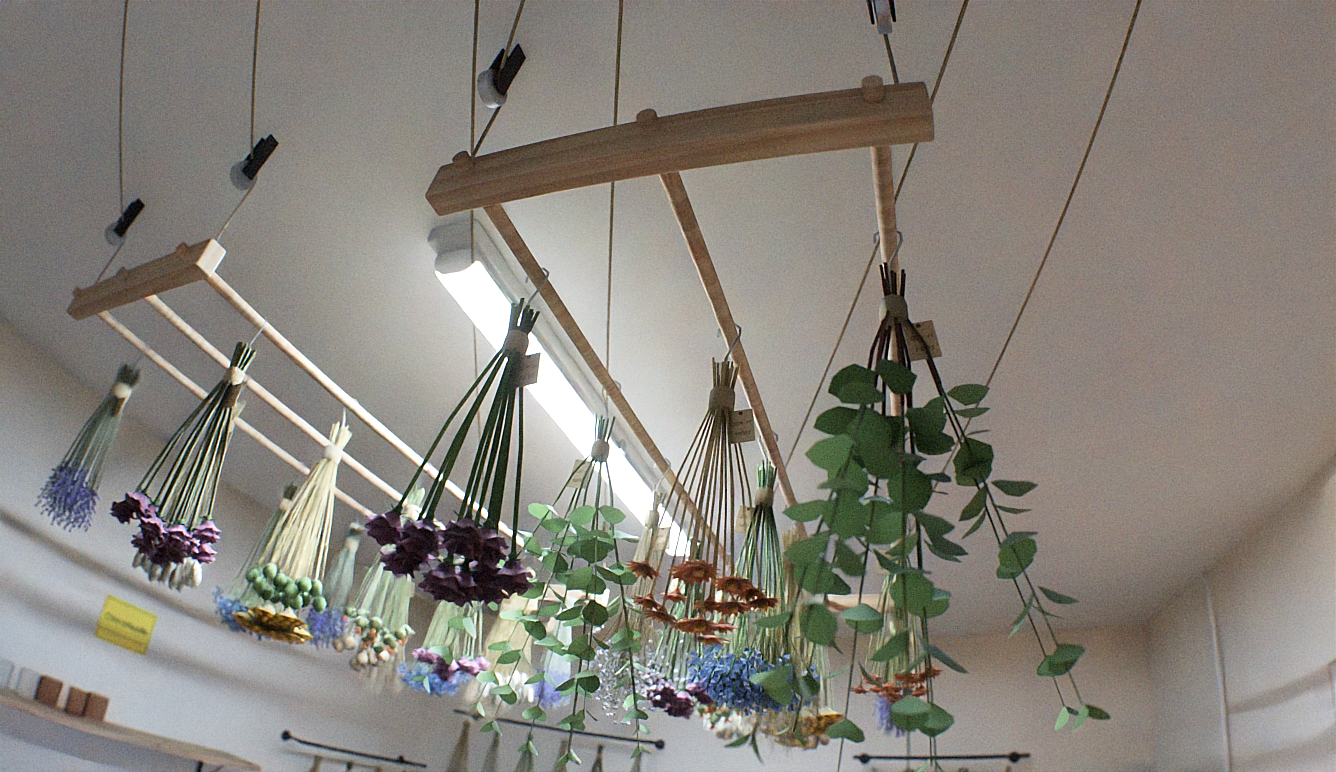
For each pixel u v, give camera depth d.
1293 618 1.219
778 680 0.278
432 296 1.050
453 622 0.652
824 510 0.365
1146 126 0.609
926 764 0.386
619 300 1.008
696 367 1.135
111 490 1.650
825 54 0.623
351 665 1.098
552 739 2.785
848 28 0.594
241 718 2.004
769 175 0.772
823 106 0.456
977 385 0.433
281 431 1.616
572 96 0.705
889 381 0.438
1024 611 0.355
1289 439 1.068
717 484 1.522
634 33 0.630
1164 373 0.966
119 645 1.593
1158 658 2.111
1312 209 0.626
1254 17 0.461
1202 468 1.209
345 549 1.332
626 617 0.690
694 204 0.827
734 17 0.602
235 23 0.622
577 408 1.181
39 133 0.757
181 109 0.733
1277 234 0.677
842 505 0.363
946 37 0.581
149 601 1.734
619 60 0.603
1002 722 2.299
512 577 0.506
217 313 1.164
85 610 1.503
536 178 0.522
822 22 0.593
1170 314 0.849
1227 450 1.136
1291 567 1.254
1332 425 1.001
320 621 1.215
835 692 2.577
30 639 1.307
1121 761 2.048
